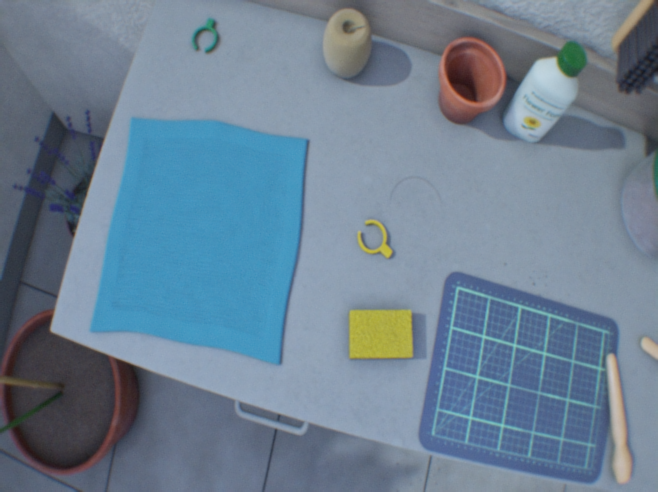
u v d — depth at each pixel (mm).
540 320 734
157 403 1517
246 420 1525
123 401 1231
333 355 710
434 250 750
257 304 715
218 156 756
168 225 730
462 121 781
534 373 718
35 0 993
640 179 785
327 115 783
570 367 722
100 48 1141
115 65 1203
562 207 777
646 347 729
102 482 1452
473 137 791
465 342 721
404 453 1532
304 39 809
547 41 713
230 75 788
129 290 707
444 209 764
